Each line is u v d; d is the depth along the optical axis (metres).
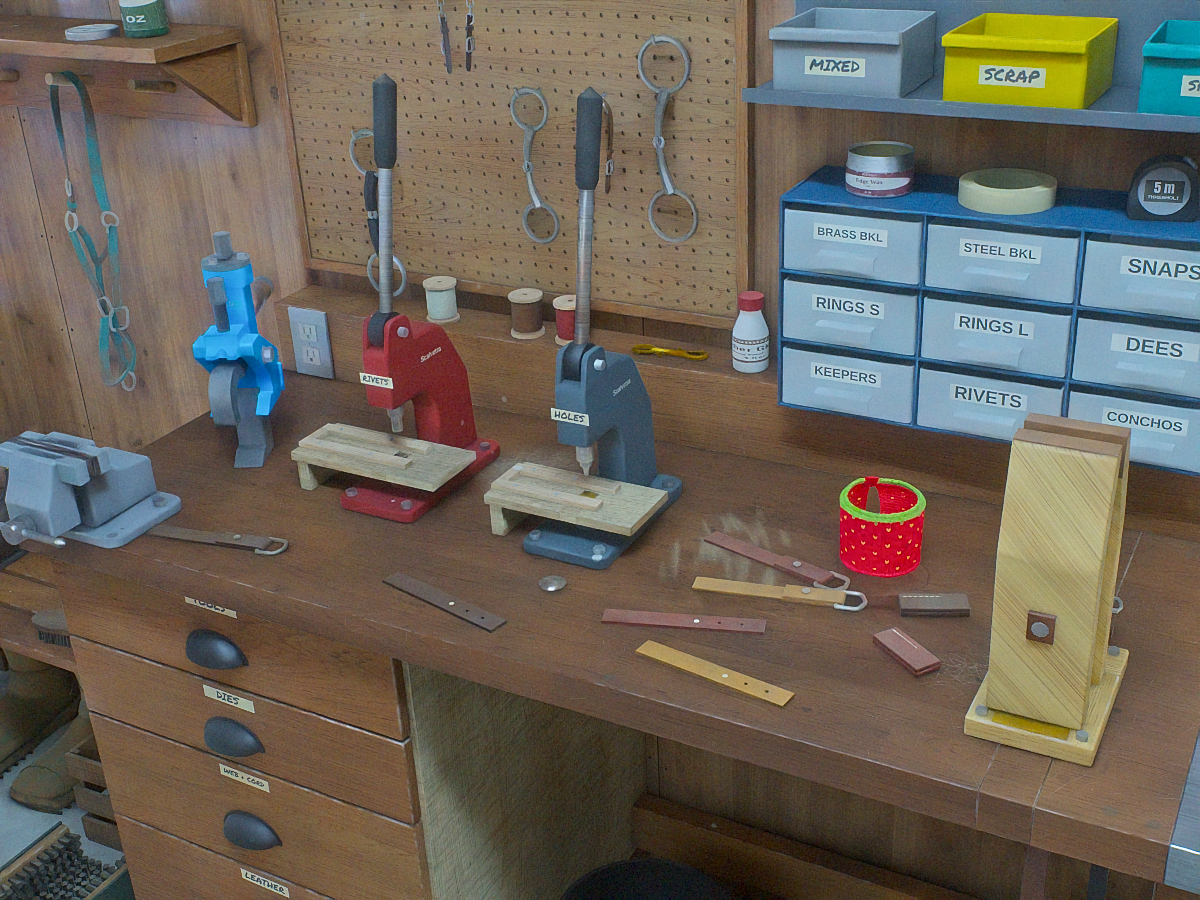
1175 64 1.403
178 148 2.322
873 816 2.192
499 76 1.945
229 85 2.161
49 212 2.537
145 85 2.182
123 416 2.673
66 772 2.703
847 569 1.643
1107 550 1.321
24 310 2.686
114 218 2.462
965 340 1.630
